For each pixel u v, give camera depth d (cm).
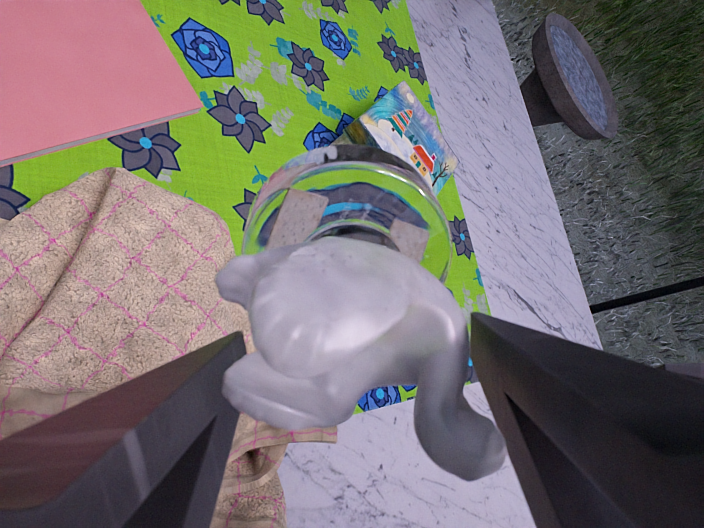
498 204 68.7
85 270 26.9
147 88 36.7
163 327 28.4
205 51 42.8
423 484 44.1
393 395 44.8
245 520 29.5
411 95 51.8
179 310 29.1
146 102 36.3
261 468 30.4
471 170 66.7
